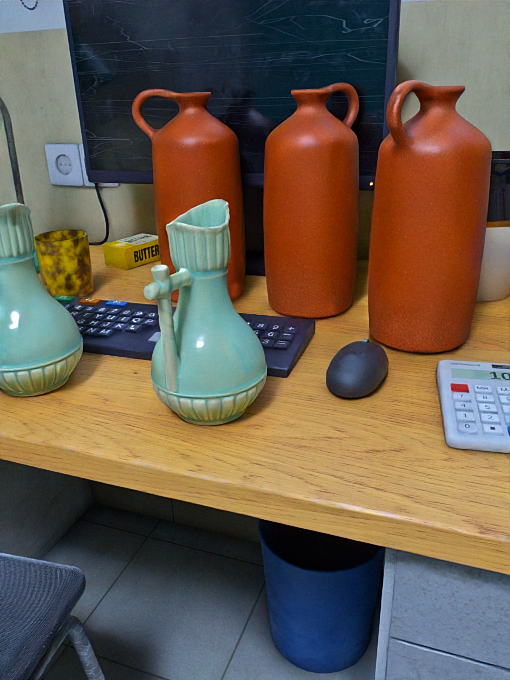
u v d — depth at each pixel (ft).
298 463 1.628
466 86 2.942
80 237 2.882
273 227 2.485
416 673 1.695
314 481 1.552
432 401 1.918
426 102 2.003
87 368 2.224
